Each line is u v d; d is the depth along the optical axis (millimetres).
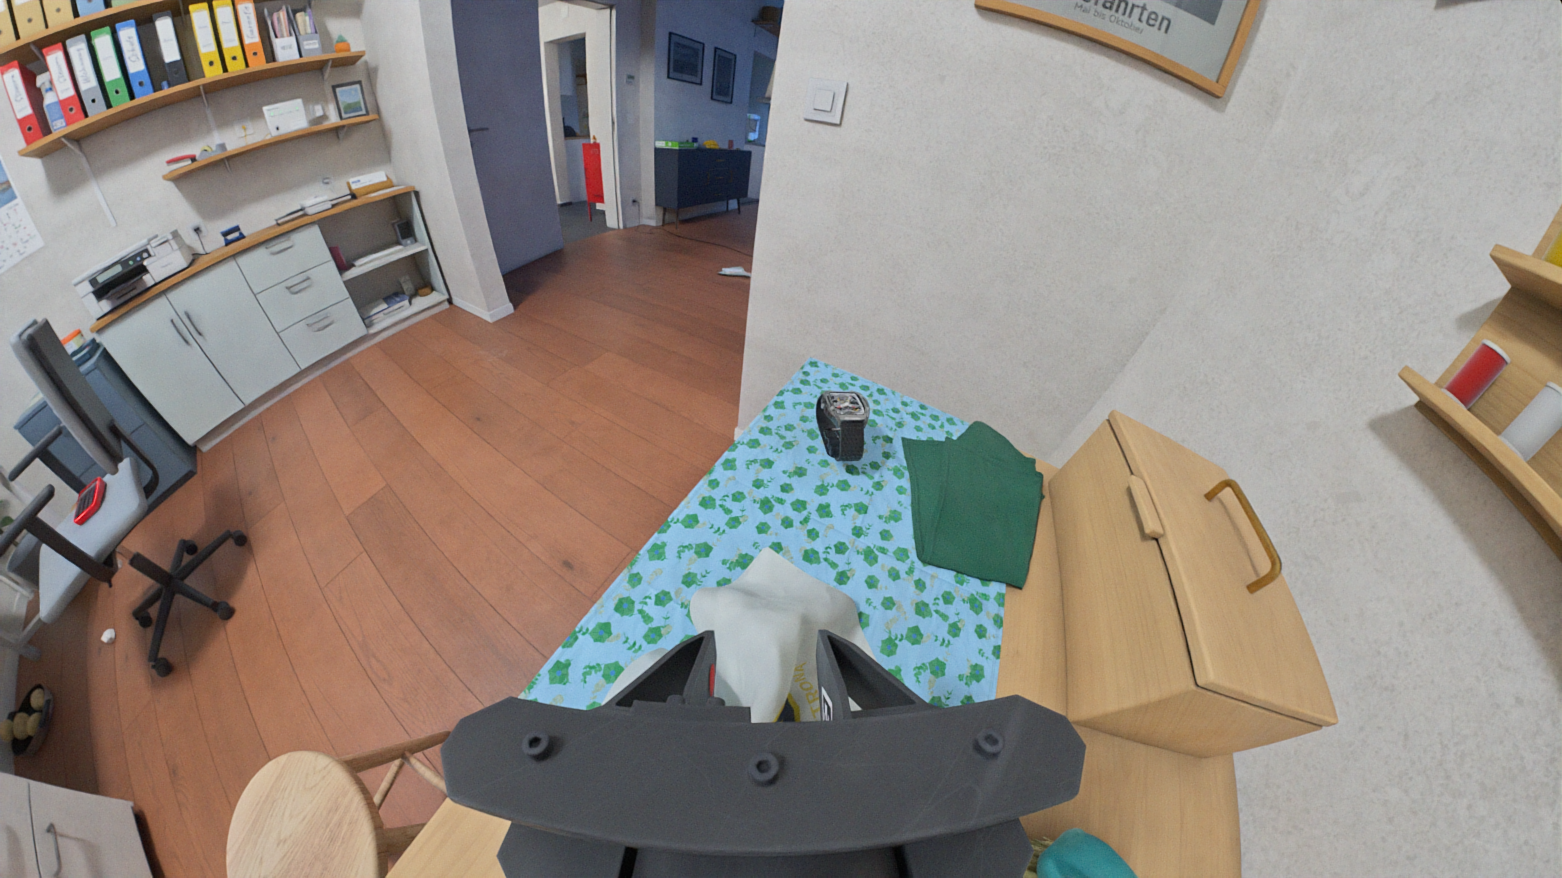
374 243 1501
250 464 848
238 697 389
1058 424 788
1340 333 176
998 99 472
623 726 50
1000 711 52
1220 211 378
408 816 420
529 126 1953
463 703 629
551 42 2684
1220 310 380
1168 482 230
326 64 735
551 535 997
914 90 524
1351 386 161
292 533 750
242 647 471
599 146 2908
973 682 222
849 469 359
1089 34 325
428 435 1169
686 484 1216
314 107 835
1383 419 124
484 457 1150
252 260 789
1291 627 133
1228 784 144
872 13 458
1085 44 347
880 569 283
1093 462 310
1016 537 310
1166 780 159
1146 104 355
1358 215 139
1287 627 133
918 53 477
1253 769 140
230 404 869
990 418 873
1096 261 554
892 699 92
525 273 2356
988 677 225
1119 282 551
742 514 304
